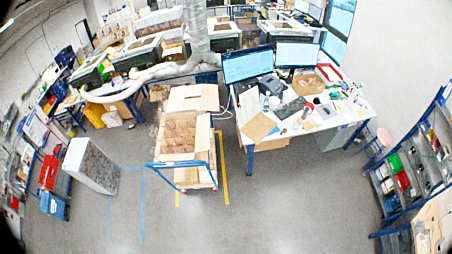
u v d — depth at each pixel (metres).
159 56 2.163
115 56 1.912
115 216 1.560
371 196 1.608
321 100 1.725
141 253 1.275
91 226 1.344
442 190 0.404
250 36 2.302
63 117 2.344
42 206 0.831
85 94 1.885
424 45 0.754
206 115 1.339
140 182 1.962
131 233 1.442
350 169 1.962
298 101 1.681
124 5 10.407
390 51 1.393
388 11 1.137
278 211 1.714
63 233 1.023
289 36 2.087
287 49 1.591
